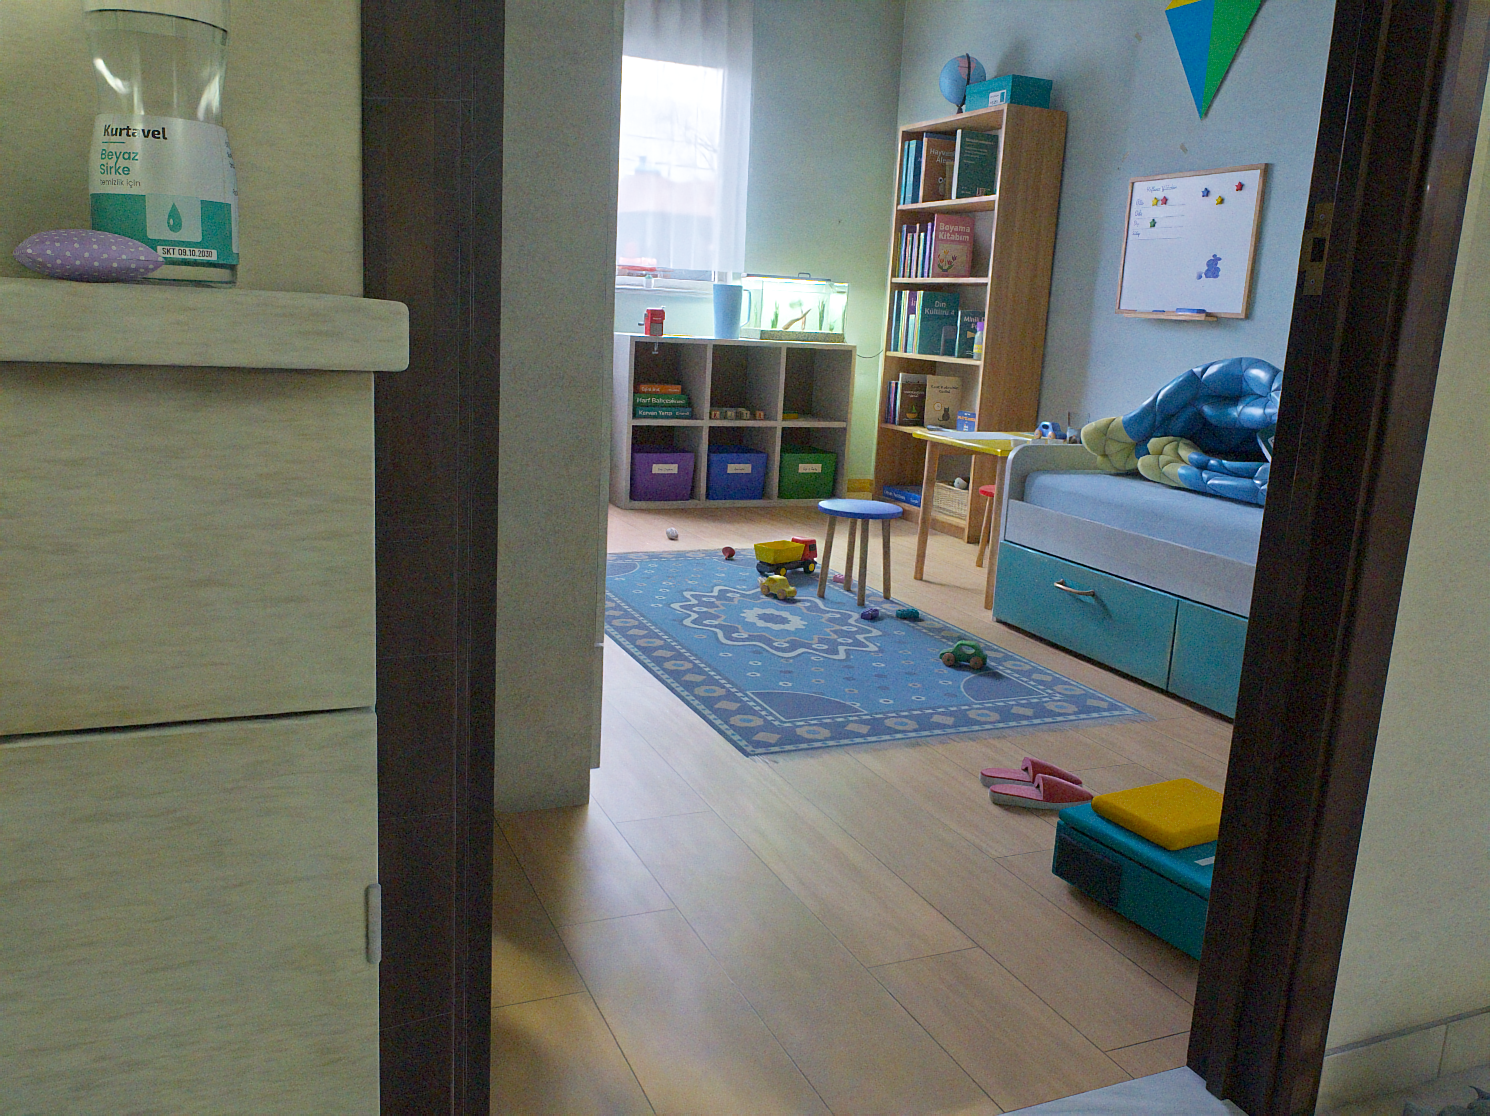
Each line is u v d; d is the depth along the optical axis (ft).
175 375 1.556
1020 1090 4.765
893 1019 5.202
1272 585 4.500
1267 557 4.517
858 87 19.214
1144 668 10.173
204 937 1.717
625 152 17.556
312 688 1.706
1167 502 10.183
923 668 10.349
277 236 2.645
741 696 9.346
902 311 17.910
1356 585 4.207
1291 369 4.390
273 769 1.707
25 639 1.549
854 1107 4.610
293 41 2.581
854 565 14.604
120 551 1.572
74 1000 1.664
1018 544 12.104
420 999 3.104
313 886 1.764
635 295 18.459
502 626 6.825
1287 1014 4.539
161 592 1.602
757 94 18.578
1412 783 4.577
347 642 1.712
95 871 1.640
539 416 6.664
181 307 1.484
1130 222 14.710
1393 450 4.113
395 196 2.687
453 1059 3.181
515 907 5.985
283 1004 1.783
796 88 18.808
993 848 6.947
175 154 2.200
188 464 1.583
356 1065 1.848
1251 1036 4.660
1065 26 15.753
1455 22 3.830
